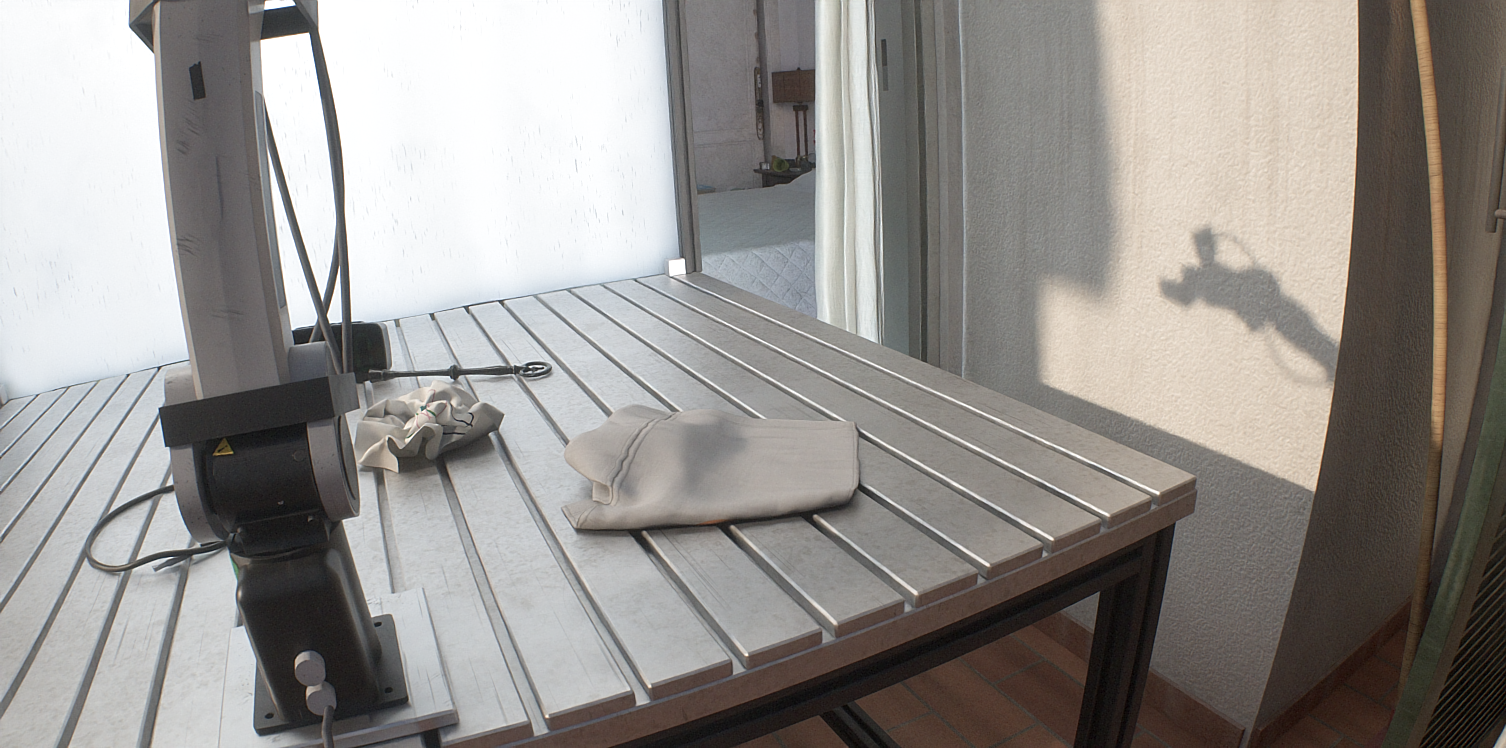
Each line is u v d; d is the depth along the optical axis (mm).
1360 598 1319
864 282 2037
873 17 1855
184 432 358
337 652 385
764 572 569
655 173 1434
